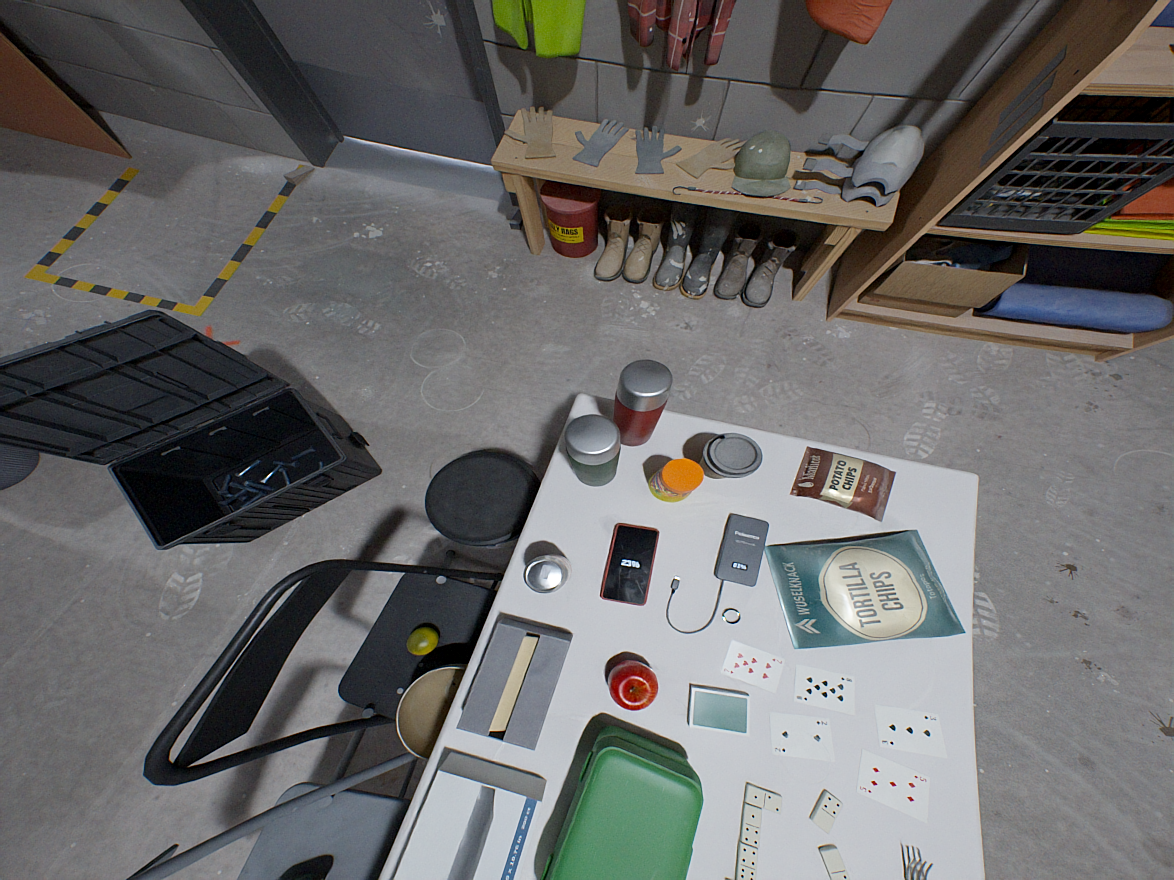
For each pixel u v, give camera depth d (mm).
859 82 1243
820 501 766
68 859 1239
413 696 858
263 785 1268
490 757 651
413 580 1002
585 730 659
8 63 1774
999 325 1598
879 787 636
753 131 1412
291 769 1276
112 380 1131
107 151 2030
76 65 1915
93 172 2011
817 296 1771
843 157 1404
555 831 624
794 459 792
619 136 1442
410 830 628
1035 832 1220
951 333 1682
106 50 1796
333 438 1323
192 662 1369
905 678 677
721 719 650
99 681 1361
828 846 616
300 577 712
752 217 1726
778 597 714
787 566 712
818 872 610
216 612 1412
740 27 1189
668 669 683
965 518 753
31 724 1334
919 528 749
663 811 560
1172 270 1555
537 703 628
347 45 1681
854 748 649
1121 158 1034
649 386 538
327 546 1472
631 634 700
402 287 1817
